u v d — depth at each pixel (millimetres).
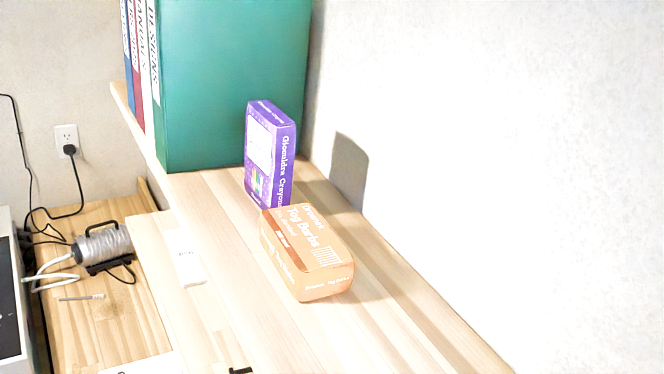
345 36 605
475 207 470
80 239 1485
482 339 491
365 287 529
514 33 402
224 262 535
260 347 450
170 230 991
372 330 482
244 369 717
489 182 450
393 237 591
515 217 433
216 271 523
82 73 1611
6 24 1446
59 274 1448
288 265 501
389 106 555
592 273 380
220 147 677
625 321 364
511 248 442
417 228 549
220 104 646
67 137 1683
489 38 424
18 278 1338
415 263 563
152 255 942
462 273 501
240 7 596
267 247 548
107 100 1689
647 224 339
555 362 424
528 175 414
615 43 336
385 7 533
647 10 315
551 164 394
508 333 463
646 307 349
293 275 493
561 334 414
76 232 1673
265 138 571
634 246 349
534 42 388
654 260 339
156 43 580
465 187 477
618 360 374
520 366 458
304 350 453
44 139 1658
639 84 327
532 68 394
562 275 403
